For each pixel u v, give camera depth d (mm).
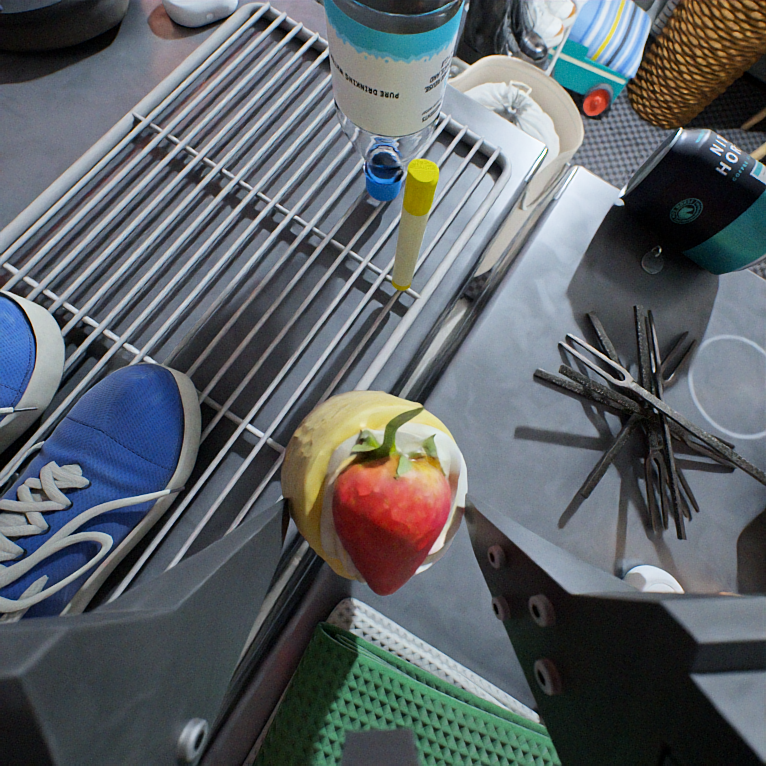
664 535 208
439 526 96
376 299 219
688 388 228
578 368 223
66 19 218
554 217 243
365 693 149
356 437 105
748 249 206
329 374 207
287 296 214
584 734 62
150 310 195
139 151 224
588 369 224
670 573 204
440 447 116
